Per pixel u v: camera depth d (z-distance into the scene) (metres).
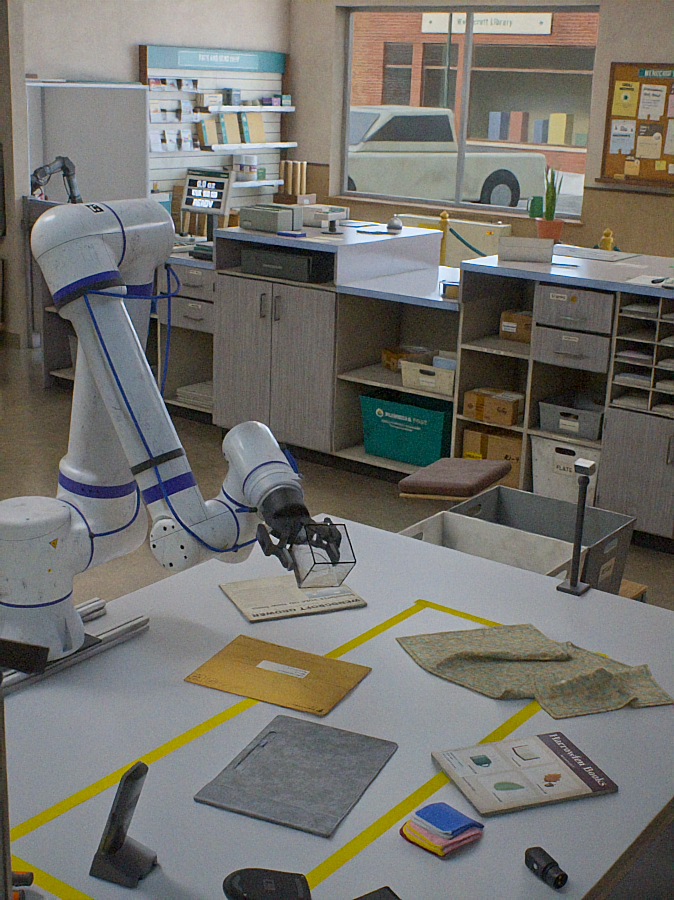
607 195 10.767
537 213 11.207
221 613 2.756
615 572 3.770
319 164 12.485
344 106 12.388
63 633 2.453
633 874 2.680
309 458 6.243
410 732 2.283
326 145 12.395
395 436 5.939
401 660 2.565
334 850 1.926
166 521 2.196
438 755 2.183
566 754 2.204
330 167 12.434
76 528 2.450
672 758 2.228
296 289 5.967
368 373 6.006
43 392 7.387
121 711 2.319
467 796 2.067
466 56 11.484
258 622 2.718
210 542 2.222
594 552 3.566
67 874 1.844
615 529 3.826
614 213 10.763
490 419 5.479
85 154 9.710
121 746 2.199
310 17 12.189
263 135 12.155
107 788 2.069
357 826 1.990
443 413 5.729
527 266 5.334
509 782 2.109
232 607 2.789
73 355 7.407
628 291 4.972
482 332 5.645
